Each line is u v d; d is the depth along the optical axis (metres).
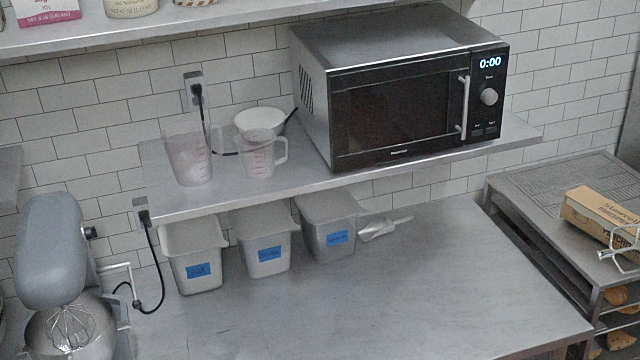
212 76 1.905
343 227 2.127
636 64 2.378
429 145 1.746
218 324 1.918
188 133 1.963
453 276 2.045
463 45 1.671
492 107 1.747
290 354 1.805
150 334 1.897
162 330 1.908
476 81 1.689
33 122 1.812
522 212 2.167
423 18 1.864
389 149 1.712
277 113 1.930
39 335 1.695
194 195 1.670
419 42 1.705
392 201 2.348
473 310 1.914
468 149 1.798
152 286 2.077
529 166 2.403
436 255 2.136
